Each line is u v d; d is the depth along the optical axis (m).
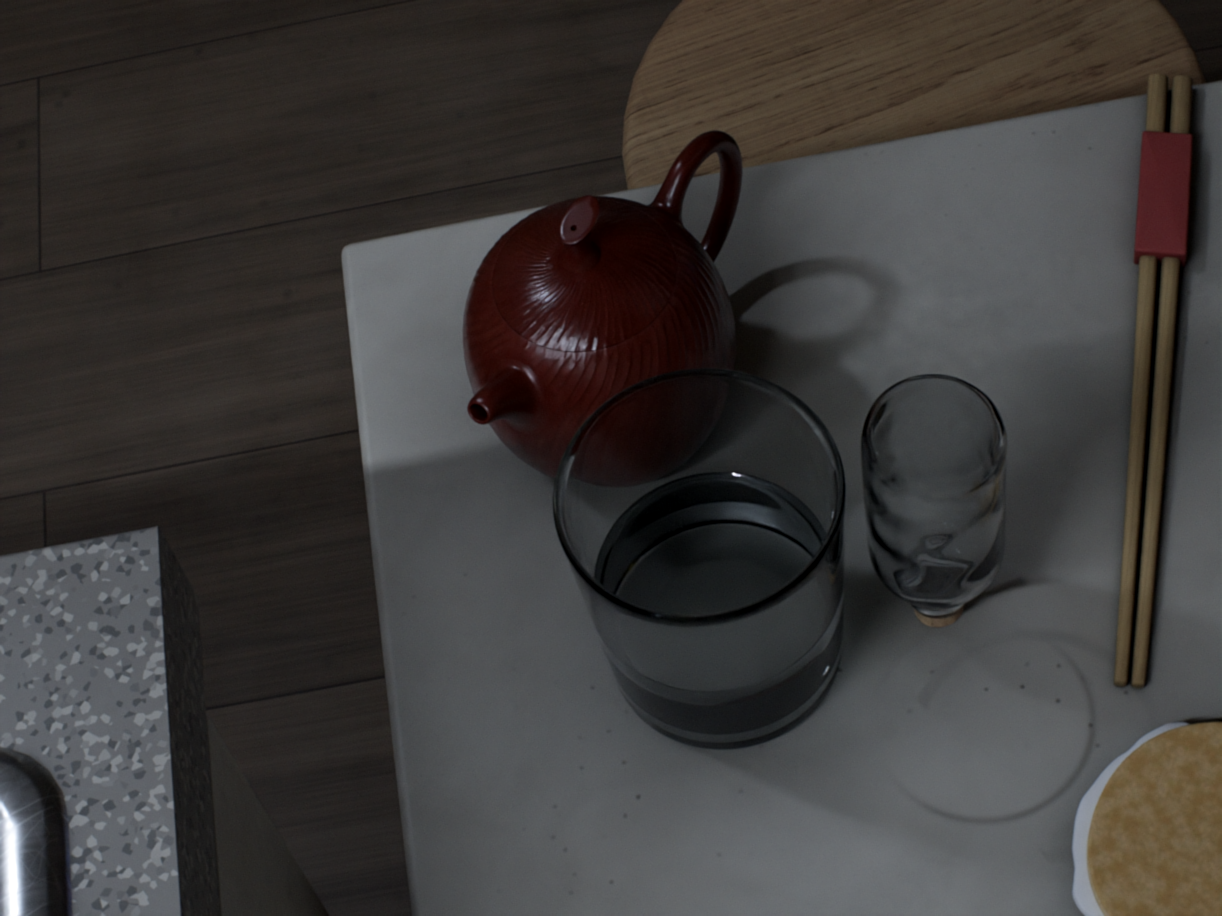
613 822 0.734
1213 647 0.740
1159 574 0.756
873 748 0.737
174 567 0.616
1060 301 0.812
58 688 0.584
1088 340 0.803
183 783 0.579
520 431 0.759
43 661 0.589
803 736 0.742
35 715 0.581
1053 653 0.746
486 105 1.851
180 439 1.726
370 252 0.856
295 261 1.796
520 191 1.804
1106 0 1.254
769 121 1.240
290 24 1.918
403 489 0.804
